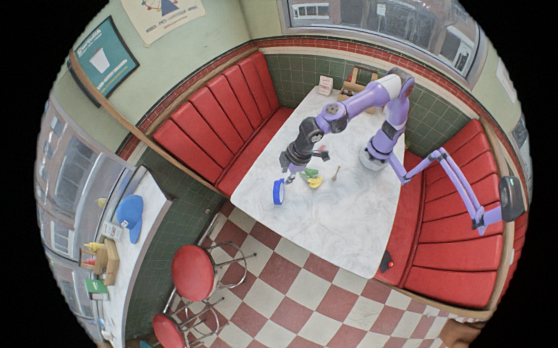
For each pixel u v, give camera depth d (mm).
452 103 369
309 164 605
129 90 327
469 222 256
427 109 532
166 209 469
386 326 623
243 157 1061
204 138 763
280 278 1025
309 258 1068
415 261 503
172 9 223
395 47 391
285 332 783
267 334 785
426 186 703
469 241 220
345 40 515
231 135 942
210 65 639
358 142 618
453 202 400
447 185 480
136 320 474
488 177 185
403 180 405
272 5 455
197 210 1091
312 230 482
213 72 641
